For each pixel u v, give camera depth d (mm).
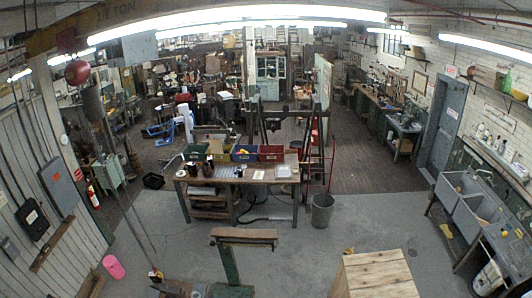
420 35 4009
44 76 1668
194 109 6629
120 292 2221
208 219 3504
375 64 6820
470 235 2096
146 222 3374
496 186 2190
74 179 2252
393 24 5344
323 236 3171
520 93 1571
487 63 2260
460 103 3246
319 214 3150
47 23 1510
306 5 1305
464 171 2892
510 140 1970
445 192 2756
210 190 3159
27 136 1509
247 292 2336
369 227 3249
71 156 2211
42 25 1447
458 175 2921
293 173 3052
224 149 3533
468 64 2700
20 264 1223
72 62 954
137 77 9773
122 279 2398
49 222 1775
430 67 3842
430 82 3912
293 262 2808
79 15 853
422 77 4182
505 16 1521
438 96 3746
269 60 8007
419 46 3933
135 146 5722
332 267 2699
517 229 1642
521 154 1771
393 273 1685
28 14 1204
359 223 3340
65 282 1807
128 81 9771
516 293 1387
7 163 1241
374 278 1674
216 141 3373
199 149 3554
